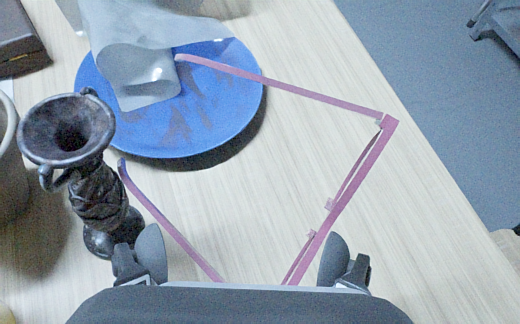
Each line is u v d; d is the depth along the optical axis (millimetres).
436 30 1715
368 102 481
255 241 382
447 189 426
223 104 454
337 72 503
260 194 408
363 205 409
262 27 536
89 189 292
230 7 553
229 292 60
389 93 491
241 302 57
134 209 381
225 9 550
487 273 381
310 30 540
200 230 383
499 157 1391
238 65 481
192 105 452
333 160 435
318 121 461
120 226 362
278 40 526
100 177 292
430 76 1570
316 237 236
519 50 1521
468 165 1365
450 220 408
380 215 405
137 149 404
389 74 1560
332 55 518
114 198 313
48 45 493
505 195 1313
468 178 1337
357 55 522
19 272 352
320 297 60
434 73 1580
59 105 264
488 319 359
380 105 480
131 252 229
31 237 369
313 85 489
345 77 500
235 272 365
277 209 400
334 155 439
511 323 359
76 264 359
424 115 1465
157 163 418
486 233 403
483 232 403
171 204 395
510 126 1467
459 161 1370
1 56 442
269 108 466
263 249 378
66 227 376
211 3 554
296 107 470
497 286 375
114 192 312
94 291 348
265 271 367
